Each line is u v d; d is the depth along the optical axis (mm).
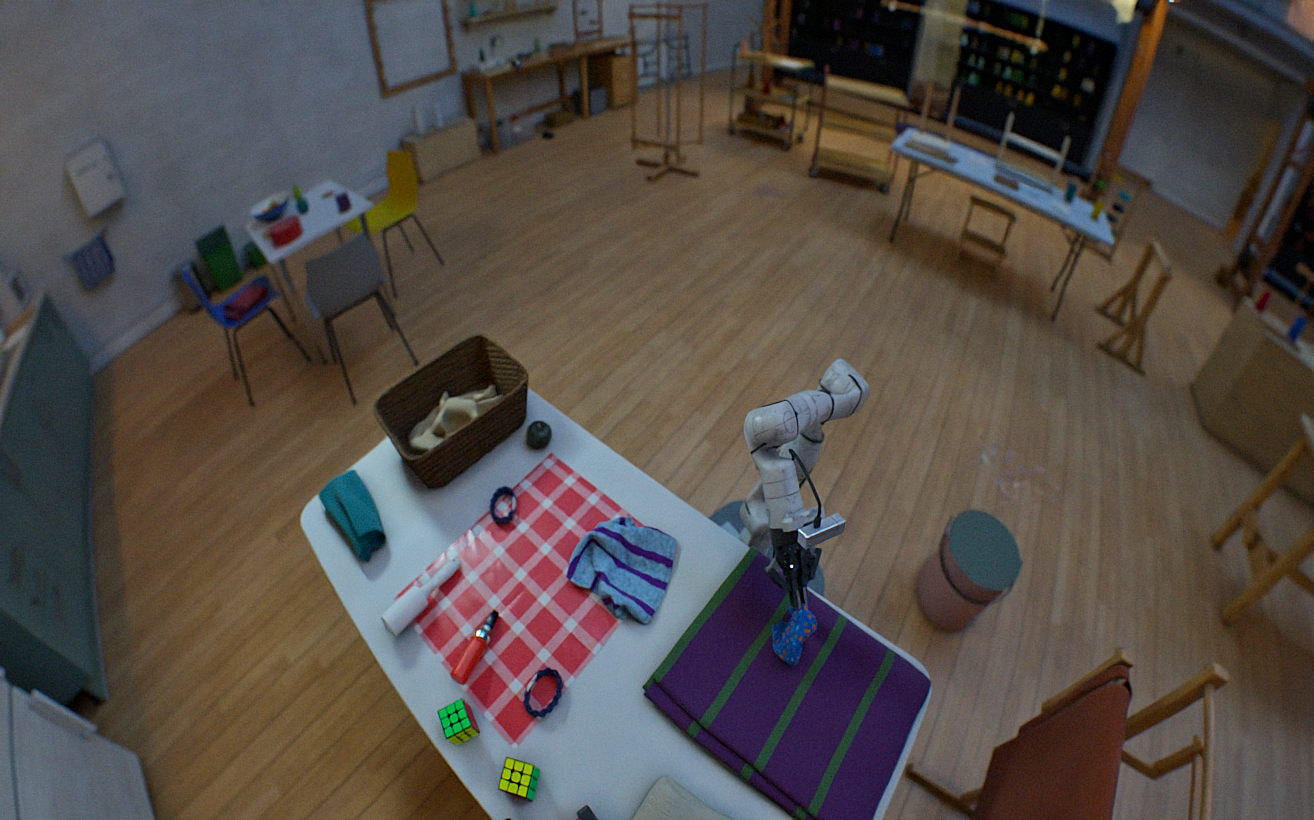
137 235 2811
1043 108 6499
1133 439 2233
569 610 1005
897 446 2270
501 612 998
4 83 1440
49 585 1172
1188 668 1310
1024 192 2835
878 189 4522
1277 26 2725
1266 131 4112
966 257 3631
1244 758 972
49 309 2071
